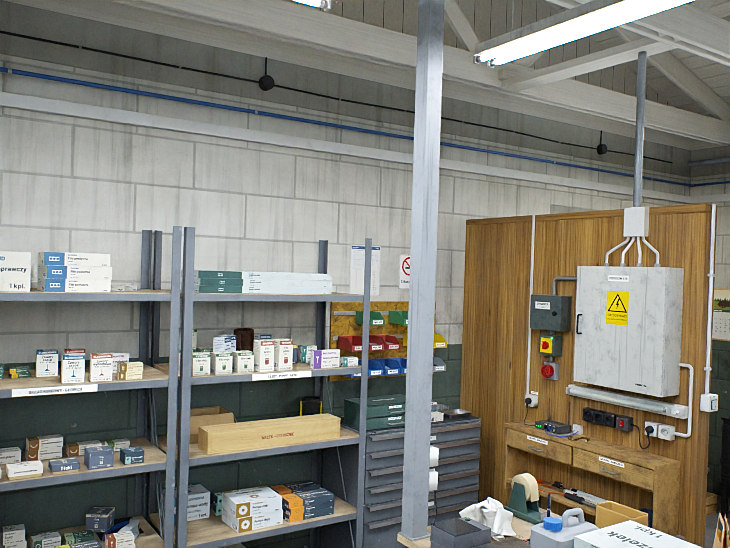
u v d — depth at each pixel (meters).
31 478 2.737
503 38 2.713
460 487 4.077
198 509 3.424
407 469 2.516
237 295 3.193
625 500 3.565
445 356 4.582
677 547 1.896
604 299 3.519
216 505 3.489
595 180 5.388
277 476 3.909
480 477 4.478
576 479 3.830
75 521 3.312
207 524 3.362
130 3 3.070
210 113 3.630
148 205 3.463
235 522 3.291
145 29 3.439
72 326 3.280
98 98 3.316
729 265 5.796
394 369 4.112
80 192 3.283
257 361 3.326
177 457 3.107
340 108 4.070
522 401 4.182
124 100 3.384
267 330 3.849
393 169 4.303
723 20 3.468
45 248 3.205
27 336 3.173
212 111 3.636
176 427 3.361
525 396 4.101
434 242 2.502
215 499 3.502
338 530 3.888
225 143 3.681
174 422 3.040
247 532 3.276
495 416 4.373
